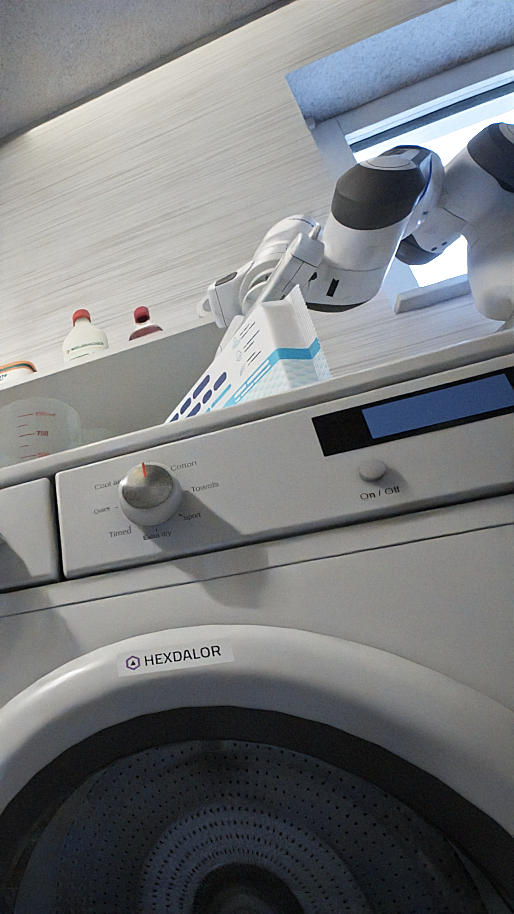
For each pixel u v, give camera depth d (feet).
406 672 1.003
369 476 1.263
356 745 1.012
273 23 5.208
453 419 1.249
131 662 1.182
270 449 1.393
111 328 4.549
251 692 1.089
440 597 1.143
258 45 5.172
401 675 0.998
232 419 1.471
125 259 4.785
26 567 1.536
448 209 3.088
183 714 1.146
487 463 1.191
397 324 3.615
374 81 4.952
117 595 1.422
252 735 1.108
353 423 1.334
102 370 3.481
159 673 1.153
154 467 1.423
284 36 5.081
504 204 2.979
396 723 0.970
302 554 1.281
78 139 5.695
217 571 1.343
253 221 4.401
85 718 1.192
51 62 5.670
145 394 3.683
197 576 1.357
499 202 2.983
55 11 5.320
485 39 4.689
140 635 1.272
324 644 1.076
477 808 0.908
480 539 1.155
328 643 1.079
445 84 4.747
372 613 1.180
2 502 1.652
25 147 6.008
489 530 1.155
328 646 1.069
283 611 1.251
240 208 4.504
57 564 1.528
